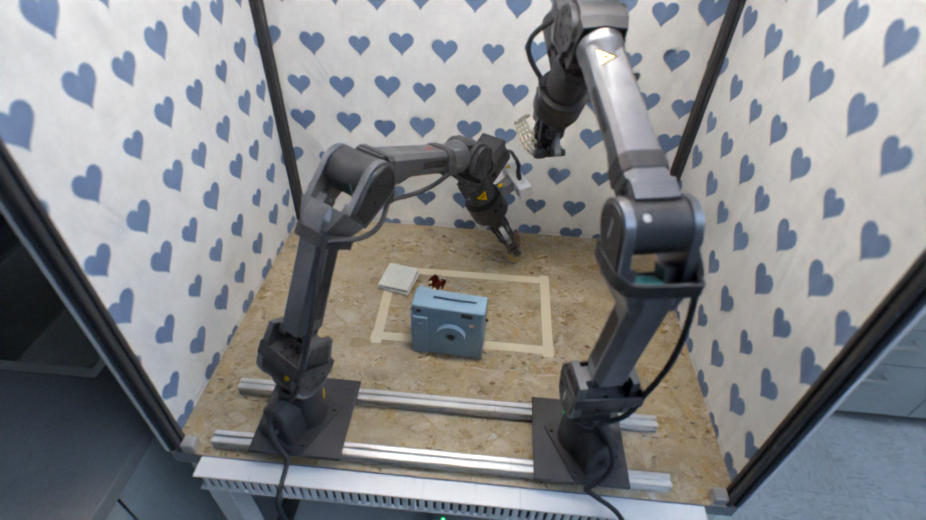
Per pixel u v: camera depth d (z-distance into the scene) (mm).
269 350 690
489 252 1147
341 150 656
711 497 735
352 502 762
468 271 1096
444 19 908
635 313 520
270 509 1403
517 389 872
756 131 767
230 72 857
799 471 1722
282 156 1100
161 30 673
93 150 574
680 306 1001
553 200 1138
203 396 843
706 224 914
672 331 984
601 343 599
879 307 481
